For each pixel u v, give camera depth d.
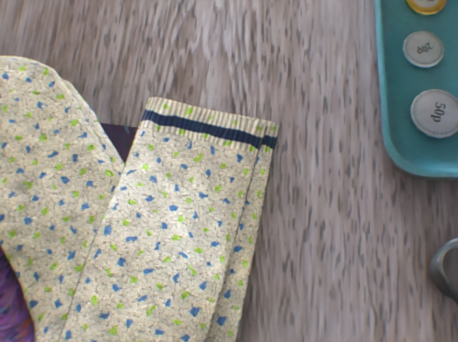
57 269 0.342
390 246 0.365
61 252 0.345
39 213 0.353
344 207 0.372
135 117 0.392
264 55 0.406
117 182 0.358
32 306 0.338
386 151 0.376
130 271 0.325
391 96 0.387
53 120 0.372
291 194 0.375
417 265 0.361
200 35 0.411
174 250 0.333
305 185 0.377
